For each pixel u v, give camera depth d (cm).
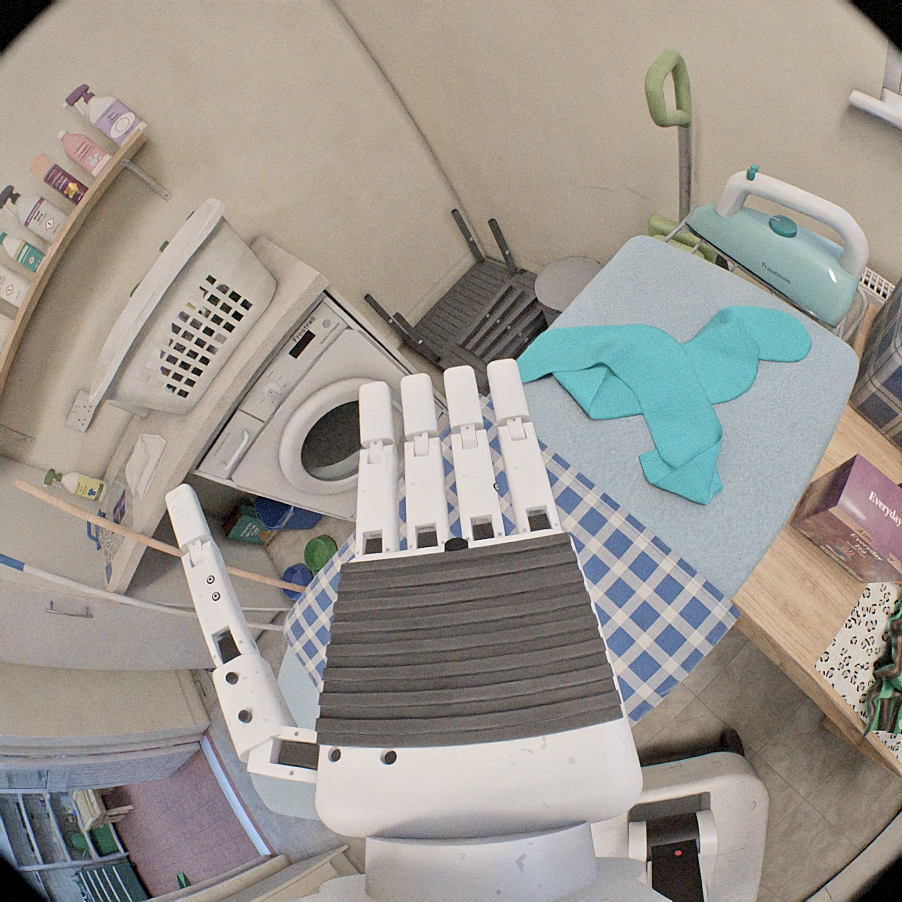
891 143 16.4
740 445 32.5
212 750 154.2
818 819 43.4
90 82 35.5
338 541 160.3
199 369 78.9
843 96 17.8
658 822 47.1
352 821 5.5
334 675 8.2
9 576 54.7
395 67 82.5
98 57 31.3
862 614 26.7
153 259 86.1
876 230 30.8
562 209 105.8
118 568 81.2
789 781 57.1
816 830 41.3
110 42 30.3
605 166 76.2
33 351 69.7
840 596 29.4
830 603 29.9
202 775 151.6
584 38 43.3
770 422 31.4
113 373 57.4
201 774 152.2
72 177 46.5
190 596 113.6
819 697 51.8
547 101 67.3
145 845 154.4
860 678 23.7
